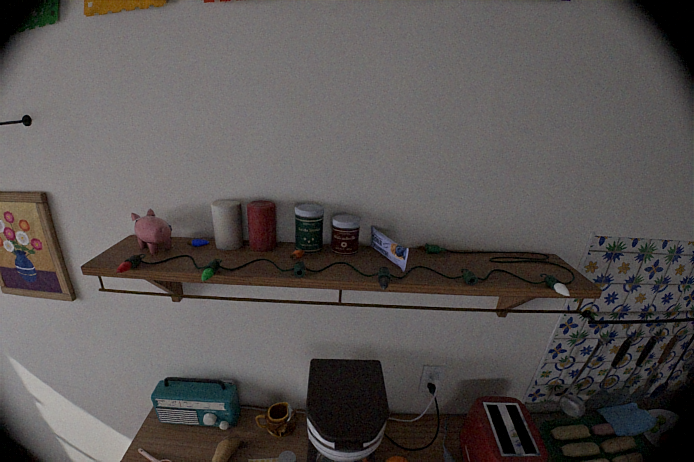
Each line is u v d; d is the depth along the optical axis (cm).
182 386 99.7
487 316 93.9
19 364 109.7
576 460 89.7
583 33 64.0
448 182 78.6
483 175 77.7
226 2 64.1
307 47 67.6
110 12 64.4
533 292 67.3
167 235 74.6
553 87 69.1
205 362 103.7
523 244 84.5
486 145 74.8
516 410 91.2
